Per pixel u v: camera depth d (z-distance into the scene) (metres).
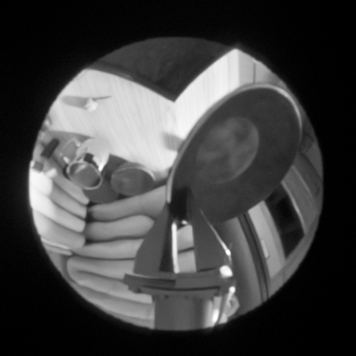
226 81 0.138
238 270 0.401
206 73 0.124
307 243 0.517
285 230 2.740
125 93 0.132
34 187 0.075
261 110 0.062
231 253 0.499
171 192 0.078
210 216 0.145
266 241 0.894
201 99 0.176
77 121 0.129
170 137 0.243
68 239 0.150
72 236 0.169
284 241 2.056
